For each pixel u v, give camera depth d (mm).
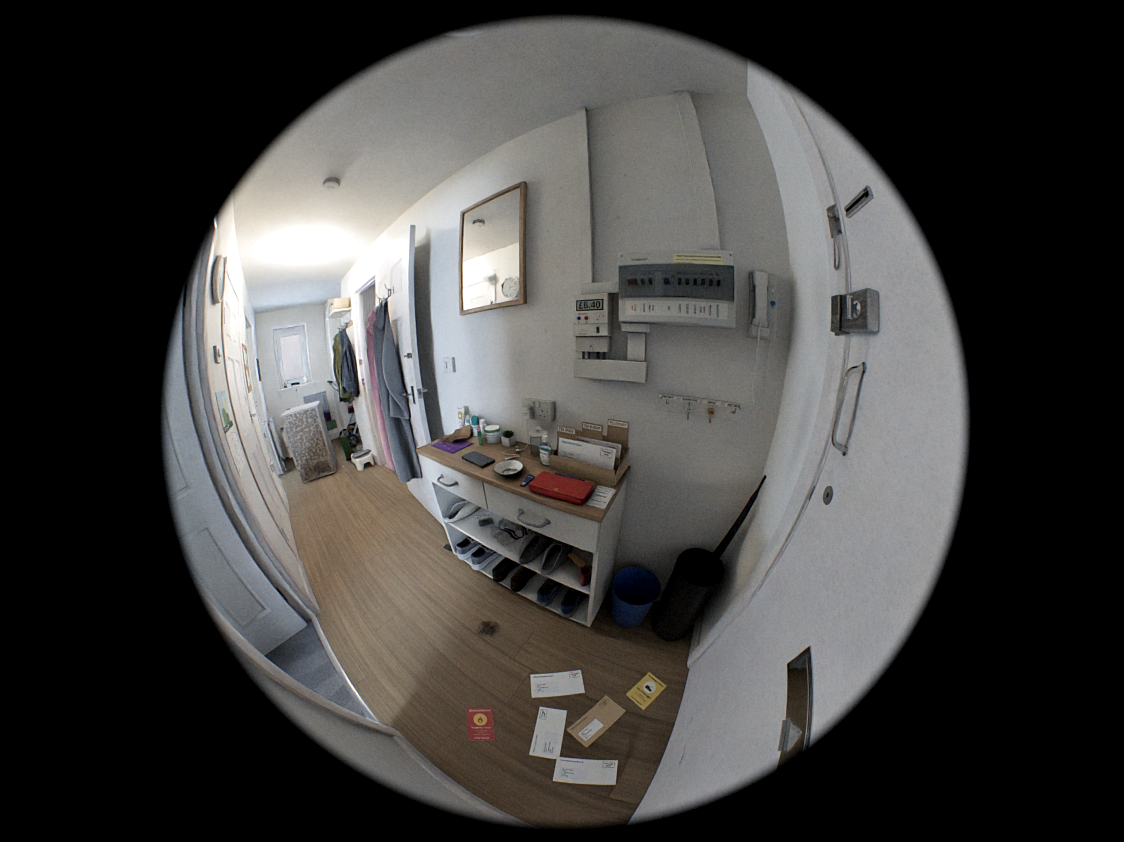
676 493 874
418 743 314
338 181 566
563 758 358
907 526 89
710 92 281
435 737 365
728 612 568
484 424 1187
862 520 182
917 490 86
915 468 96
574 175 672
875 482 172
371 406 2265
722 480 773
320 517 1451
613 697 607
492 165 789
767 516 568
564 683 679
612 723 494
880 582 102
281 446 2260
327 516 1487
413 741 314
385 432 1508
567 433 875
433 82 251
